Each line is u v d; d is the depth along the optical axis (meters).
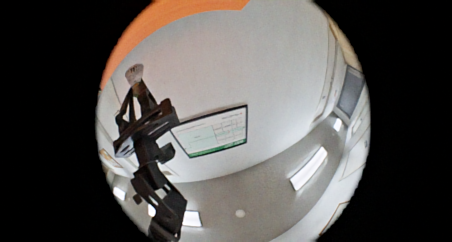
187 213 0.645
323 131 1.468
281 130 0.937
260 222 0.579
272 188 0.955
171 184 0.088
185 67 0.341
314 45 0.356
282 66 0.477
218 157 0.857
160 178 0.068
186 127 0.539
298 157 1.221
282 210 0.635
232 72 0.436
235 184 1.098
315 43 0.338
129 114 0.070
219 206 0.835
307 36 0.302
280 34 0.320
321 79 0.670
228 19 0.236
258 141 0.899
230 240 0.384
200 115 0.531
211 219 0.660
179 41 0.242
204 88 0.443
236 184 1.096
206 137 0.643
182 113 0.480
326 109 1.440
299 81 0.594
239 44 0.346
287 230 0.336
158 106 0.078
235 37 0.316
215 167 0.975
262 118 0.713
